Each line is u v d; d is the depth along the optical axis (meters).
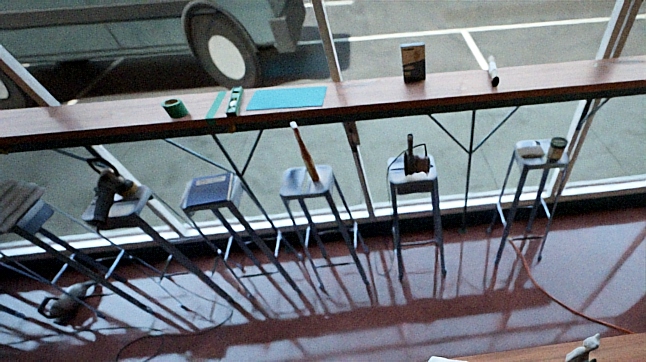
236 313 2.110
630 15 1.481
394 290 2.184
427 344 1.944
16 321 2.119
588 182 2.566
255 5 3.383
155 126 1.344
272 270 2.317
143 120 1.349
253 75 3.910
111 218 1.497
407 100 1.391
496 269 2.267
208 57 3.698
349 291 2.190
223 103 1.420
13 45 3.398
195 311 2.128
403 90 1.447
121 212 1.512
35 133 1.309
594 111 1.747
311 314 2.090
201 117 1.351
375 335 1.989
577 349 0.639
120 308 2.158
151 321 2.091
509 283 2.193
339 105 1.380
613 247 2.358
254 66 3.832
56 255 1.636
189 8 3.316
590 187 2.438
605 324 1.981
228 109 1.352
